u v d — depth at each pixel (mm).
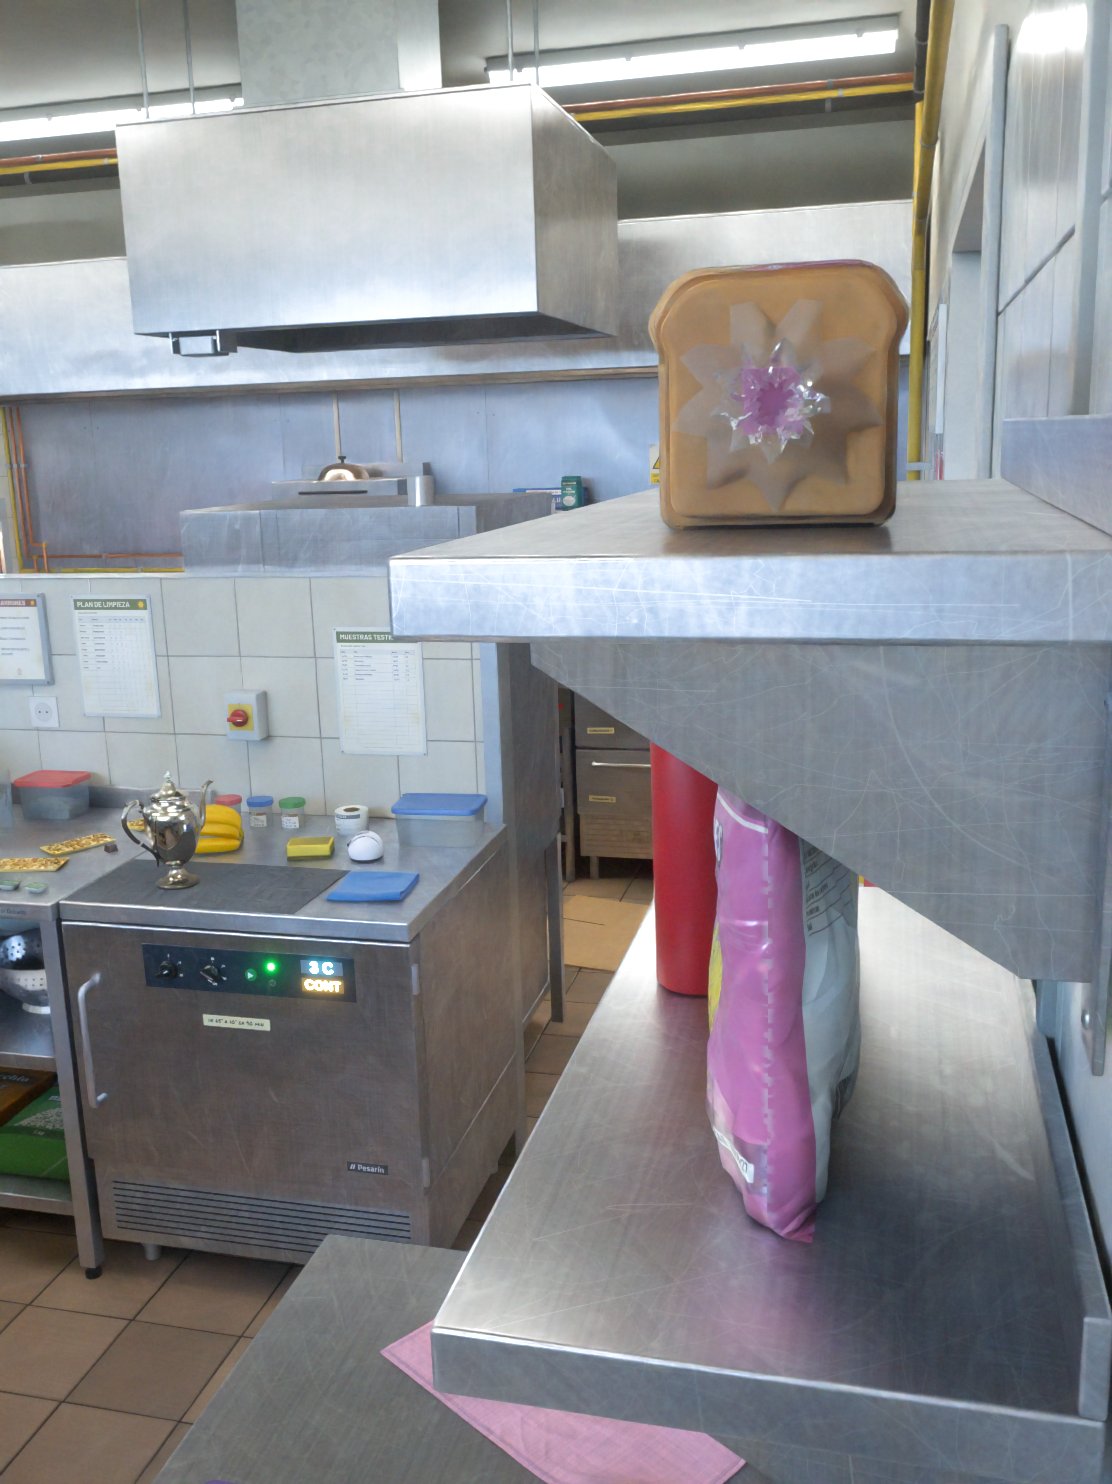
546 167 3169
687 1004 817
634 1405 511
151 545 6609
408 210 3149
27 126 4735
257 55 3196
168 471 6502
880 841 518
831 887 594
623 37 4122
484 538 531
